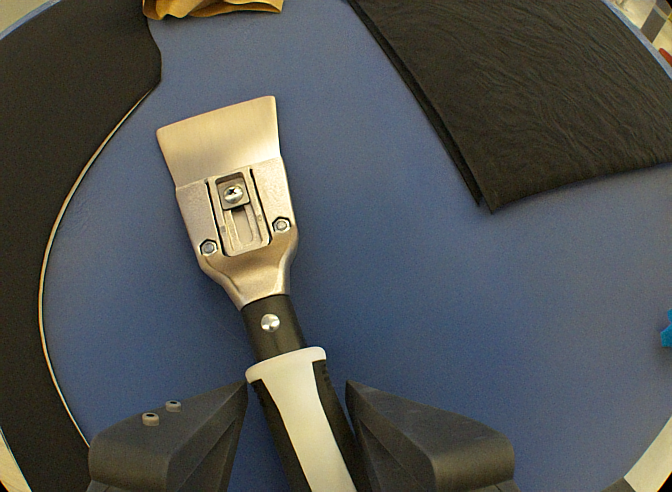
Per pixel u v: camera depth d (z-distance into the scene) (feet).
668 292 0.581
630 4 9.893
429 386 0.495
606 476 0.420
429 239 0.587
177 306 0.516
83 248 0.537
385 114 0.686
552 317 0.546
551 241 0.604
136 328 0.495
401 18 0.796
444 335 0.527
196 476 0.291
